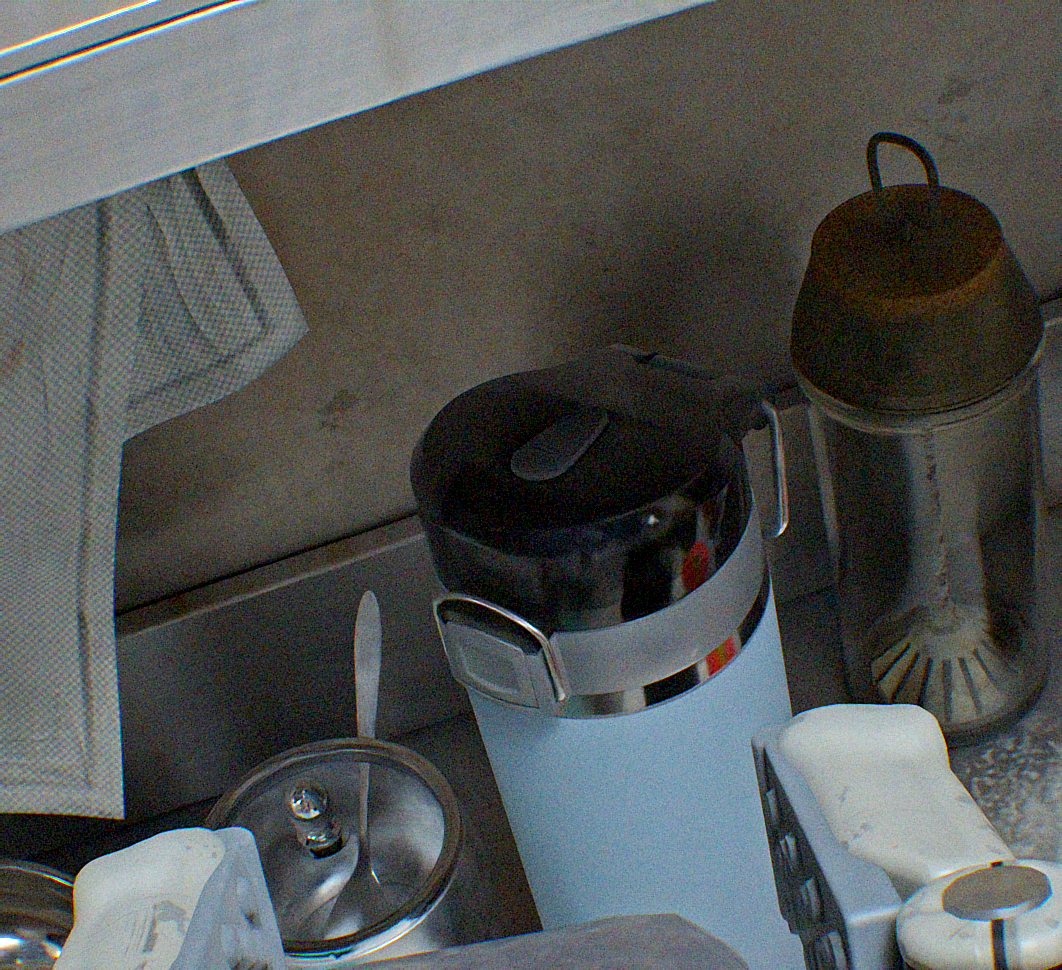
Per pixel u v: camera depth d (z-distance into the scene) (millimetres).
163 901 144
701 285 721
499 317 707
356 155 654
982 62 694
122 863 152
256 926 155
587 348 725
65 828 773
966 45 688
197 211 479
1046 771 719
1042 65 701
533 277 701
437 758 778
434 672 773
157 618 727
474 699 536
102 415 468
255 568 745
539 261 697
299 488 729
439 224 678
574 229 693
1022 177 728
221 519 728
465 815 685
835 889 128
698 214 702
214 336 499
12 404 456
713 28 659
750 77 674
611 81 662
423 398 719
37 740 523
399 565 737
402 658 765
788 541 780
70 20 282
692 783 529
